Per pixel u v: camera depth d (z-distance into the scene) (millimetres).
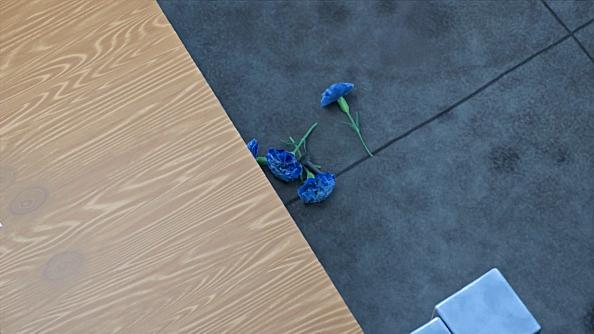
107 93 1544
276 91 2436
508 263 2287
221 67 2459
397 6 2509
